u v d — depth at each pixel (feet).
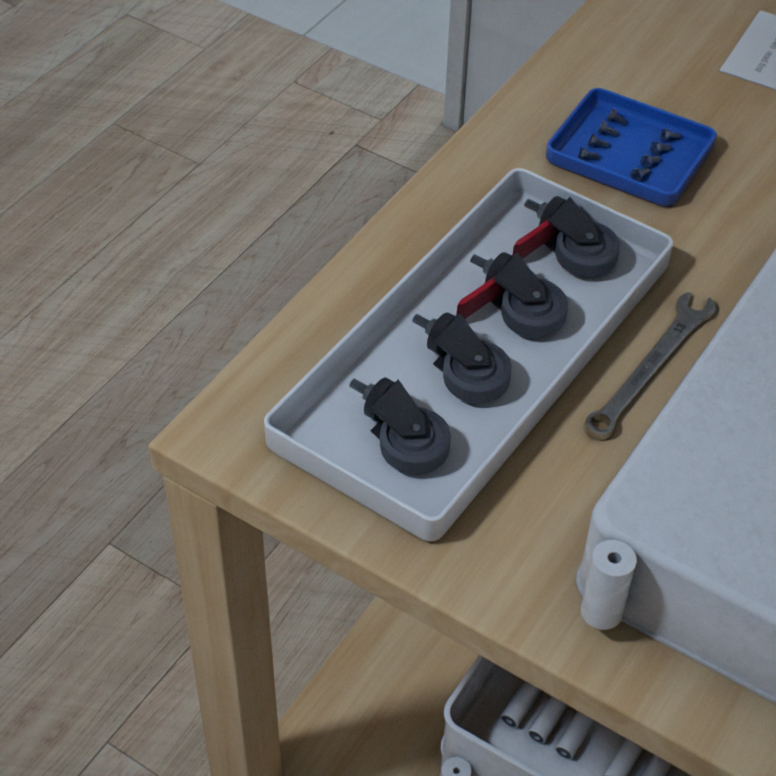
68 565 6.248
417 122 8.192
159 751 5.696
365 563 3.305
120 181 7.835
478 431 3.541
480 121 4.320
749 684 3.105
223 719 4.383
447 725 4.468
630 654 3.163
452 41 7.726
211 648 4.089
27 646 5.991
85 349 7.050
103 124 8.139
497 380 3.549
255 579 3.927
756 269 3.935
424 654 5.179
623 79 4.460
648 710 3.076
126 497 6.485
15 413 6.786
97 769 5.645
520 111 4.353
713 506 3.098
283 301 7.280
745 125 4.327
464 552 3.328
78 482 6.534
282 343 3.735
